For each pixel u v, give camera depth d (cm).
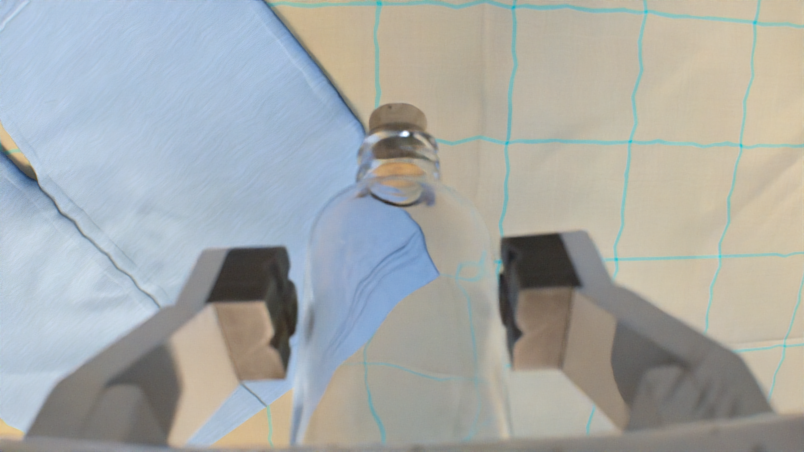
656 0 21.7
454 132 23.0
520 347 8.4
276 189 23.0
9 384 25.4
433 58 22.1
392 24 21.6
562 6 21.6
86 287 23.8
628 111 23.1
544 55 22.2
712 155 23.9
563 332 8.3
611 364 7.5
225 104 21.8
